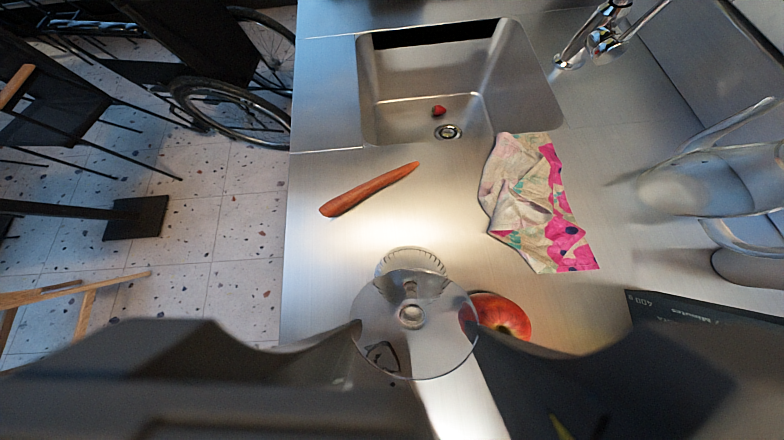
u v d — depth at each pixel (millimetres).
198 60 792
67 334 1089
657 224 237
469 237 246
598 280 223
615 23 250
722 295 212
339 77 340
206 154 1395
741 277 203
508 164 262
